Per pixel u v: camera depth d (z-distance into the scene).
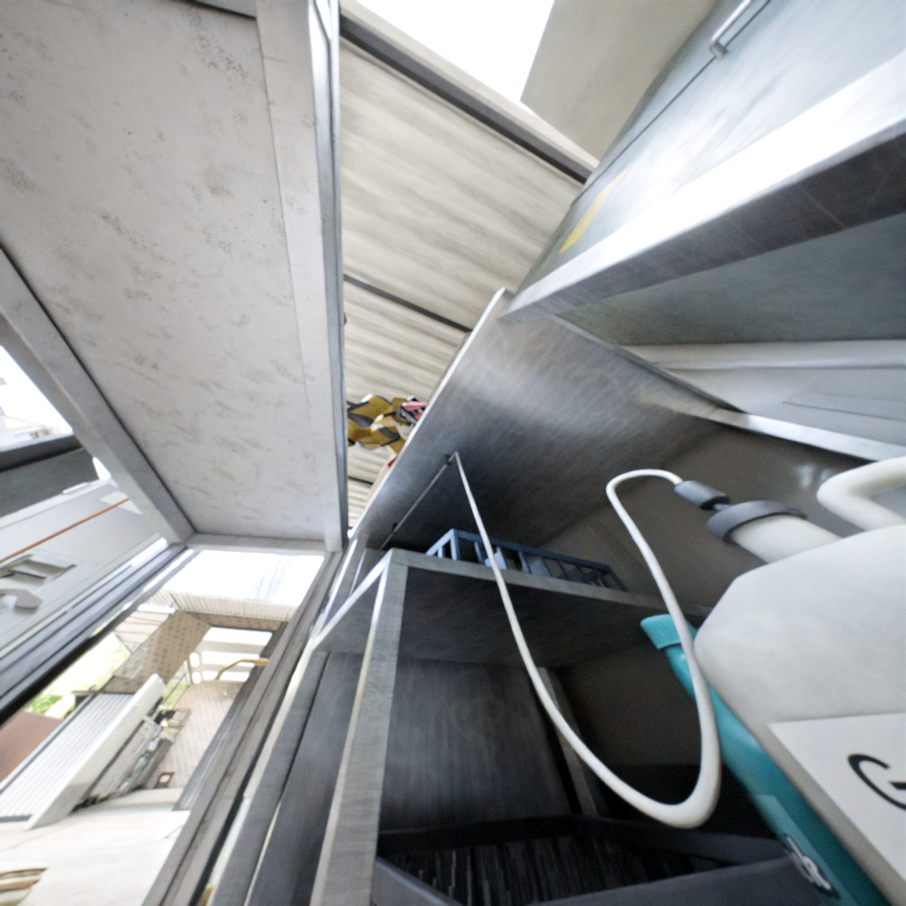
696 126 0.434
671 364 0.753
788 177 0.079
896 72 0.066
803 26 0.317
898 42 0.208
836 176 0.073
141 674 3.270
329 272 0.257
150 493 0.450
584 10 0.752
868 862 0.073
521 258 1.518
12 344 0.283
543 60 0.902
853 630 0.088
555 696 0.591
